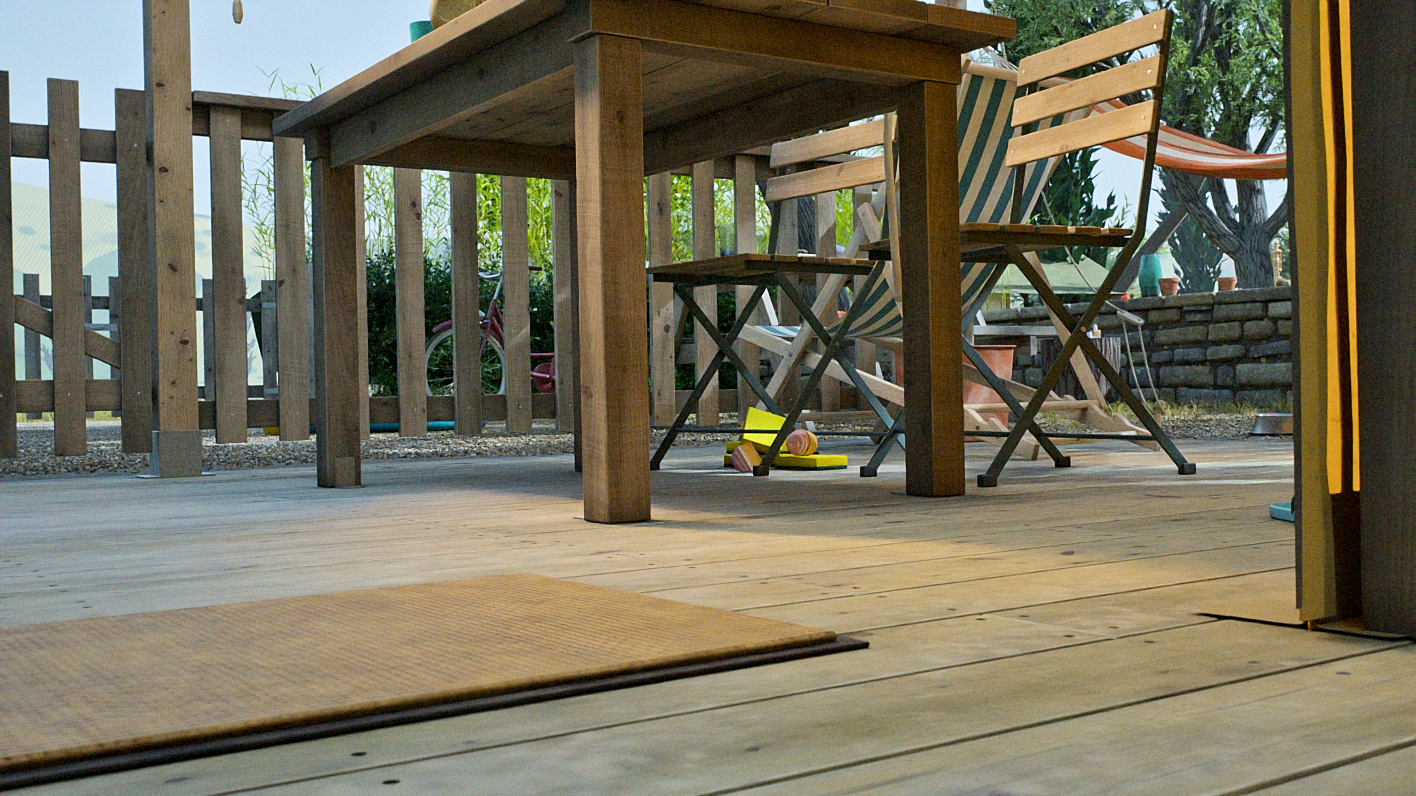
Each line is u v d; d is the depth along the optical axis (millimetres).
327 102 2621
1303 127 966
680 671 864
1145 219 2587
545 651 902
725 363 12933
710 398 4209
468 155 2980
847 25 2114
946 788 616
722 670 882
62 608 1217
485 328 9667
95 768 667
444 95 2342
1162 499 2105
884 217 3109
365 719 752
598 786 630
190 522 2065
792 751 684
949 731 717
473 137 2961
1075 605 1117
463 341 3763
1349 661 873
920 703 782
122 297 3284
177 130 3350
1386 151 944
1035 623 1041
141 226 3310
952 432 2243
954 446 2245
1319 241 974
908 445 2266
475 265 3785
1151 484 2419
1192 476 2592
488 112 2704
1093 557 1421
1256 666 863
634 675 854
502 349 9718
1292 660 879
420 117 2427
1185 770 636
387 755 693
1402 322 937
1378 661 871
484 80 2215
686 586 1272
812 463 3047
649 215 4103
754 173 4311
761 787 624
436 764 674
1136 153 3950
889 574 1325
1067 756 665
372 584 1330
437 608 1096
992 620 1053
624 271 1905
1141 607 1100
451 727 749
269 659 895
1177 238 40749
